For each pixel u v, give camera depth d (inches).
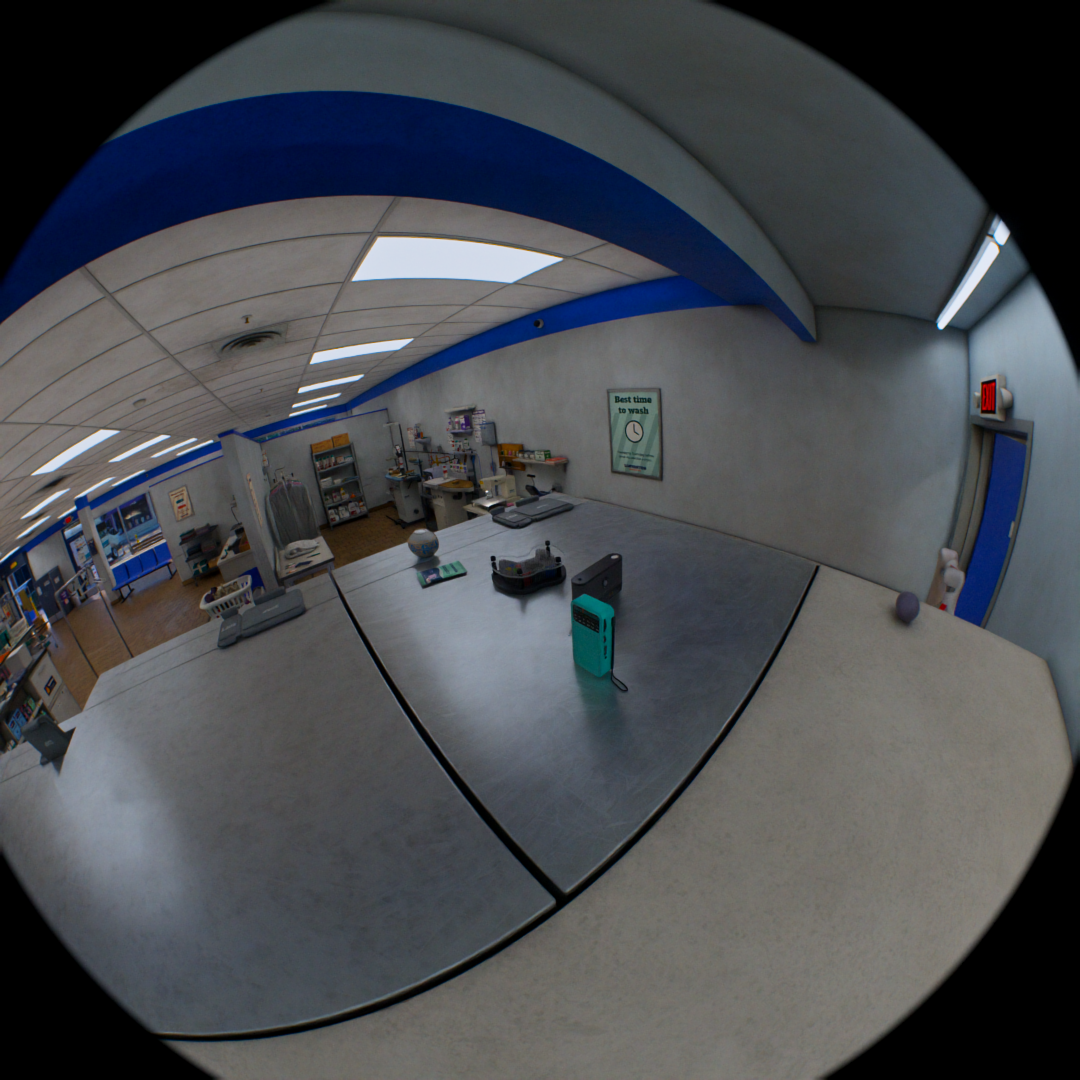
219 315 47.82
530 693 19.62
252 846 10.35
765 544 86.99
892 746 10.25
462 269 67.87
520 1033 4.57
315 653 24.55
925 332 29.73
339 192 18.46
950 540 40.25
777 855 8.68
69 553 201.04
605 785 13.76
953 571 25.43
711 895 8.25
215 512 218.89
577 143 10.36
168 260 20.78
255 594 120.37
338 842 11.49
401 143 8.72
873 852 6.46
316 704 19.61
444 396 200.69
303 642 25.97
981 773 5.06
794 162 10.72
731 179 17.43
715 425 87.21
